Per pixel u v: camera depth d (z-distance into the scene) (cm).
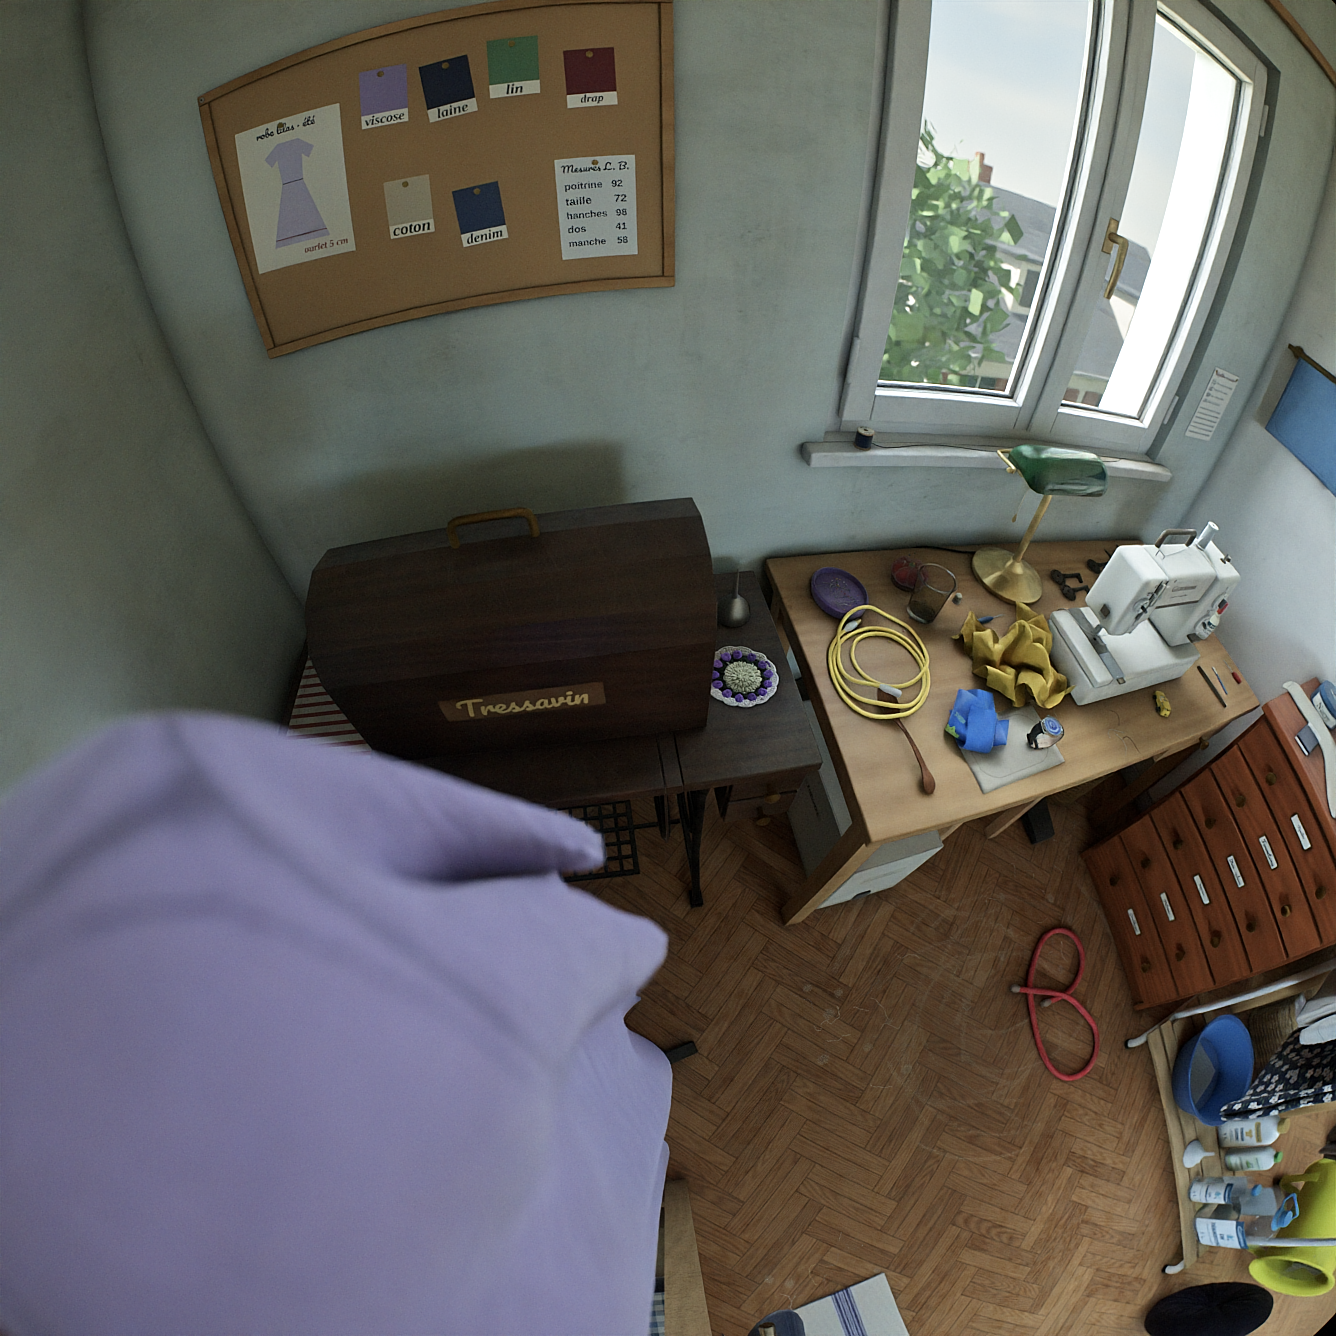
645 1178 24.0
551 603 62.3
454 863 16.9
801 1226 80.9
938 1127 93.1
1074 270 63.1
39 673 34.8
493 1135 7.0
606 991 16.1
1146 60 27.2
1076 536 116.0
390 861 14.2
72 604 40.4
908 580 100.5
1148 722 81.1
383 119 39.7
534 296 63.0
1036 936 121.6
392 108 38.8
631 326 70.1
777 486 96.4
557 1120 11.7
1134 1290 40.7
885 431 92.8
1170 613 80.4
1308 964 81.5
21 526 31.7
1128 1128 78.5
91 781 6.3
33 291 25.5
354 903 8.0
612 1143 23.1
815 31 36.8
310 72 31.4
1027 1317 48.4
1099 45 29.5
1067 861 134.4
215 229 43.6
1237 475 91.0
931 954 122.9
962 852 140.4
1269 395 72.5
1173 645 81.3
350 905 7.8
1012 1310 51.6
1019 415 88.3
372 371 67.7
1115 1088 87.8
